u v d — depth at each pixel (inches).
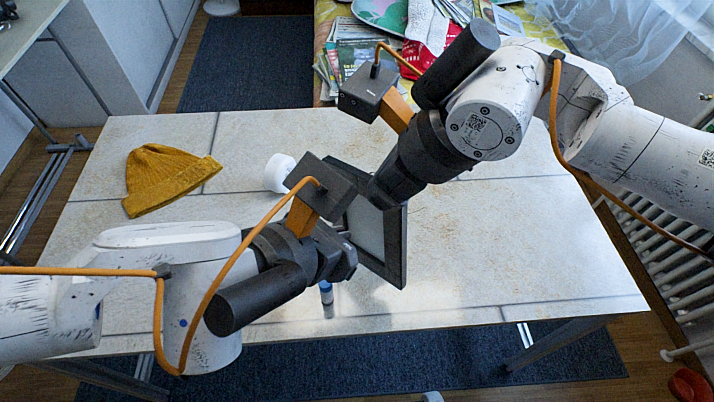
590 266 30.52
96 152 37.39
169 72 89.79
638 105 58.32
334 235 18.60
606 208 65.74
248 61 94.53
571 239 32.08
